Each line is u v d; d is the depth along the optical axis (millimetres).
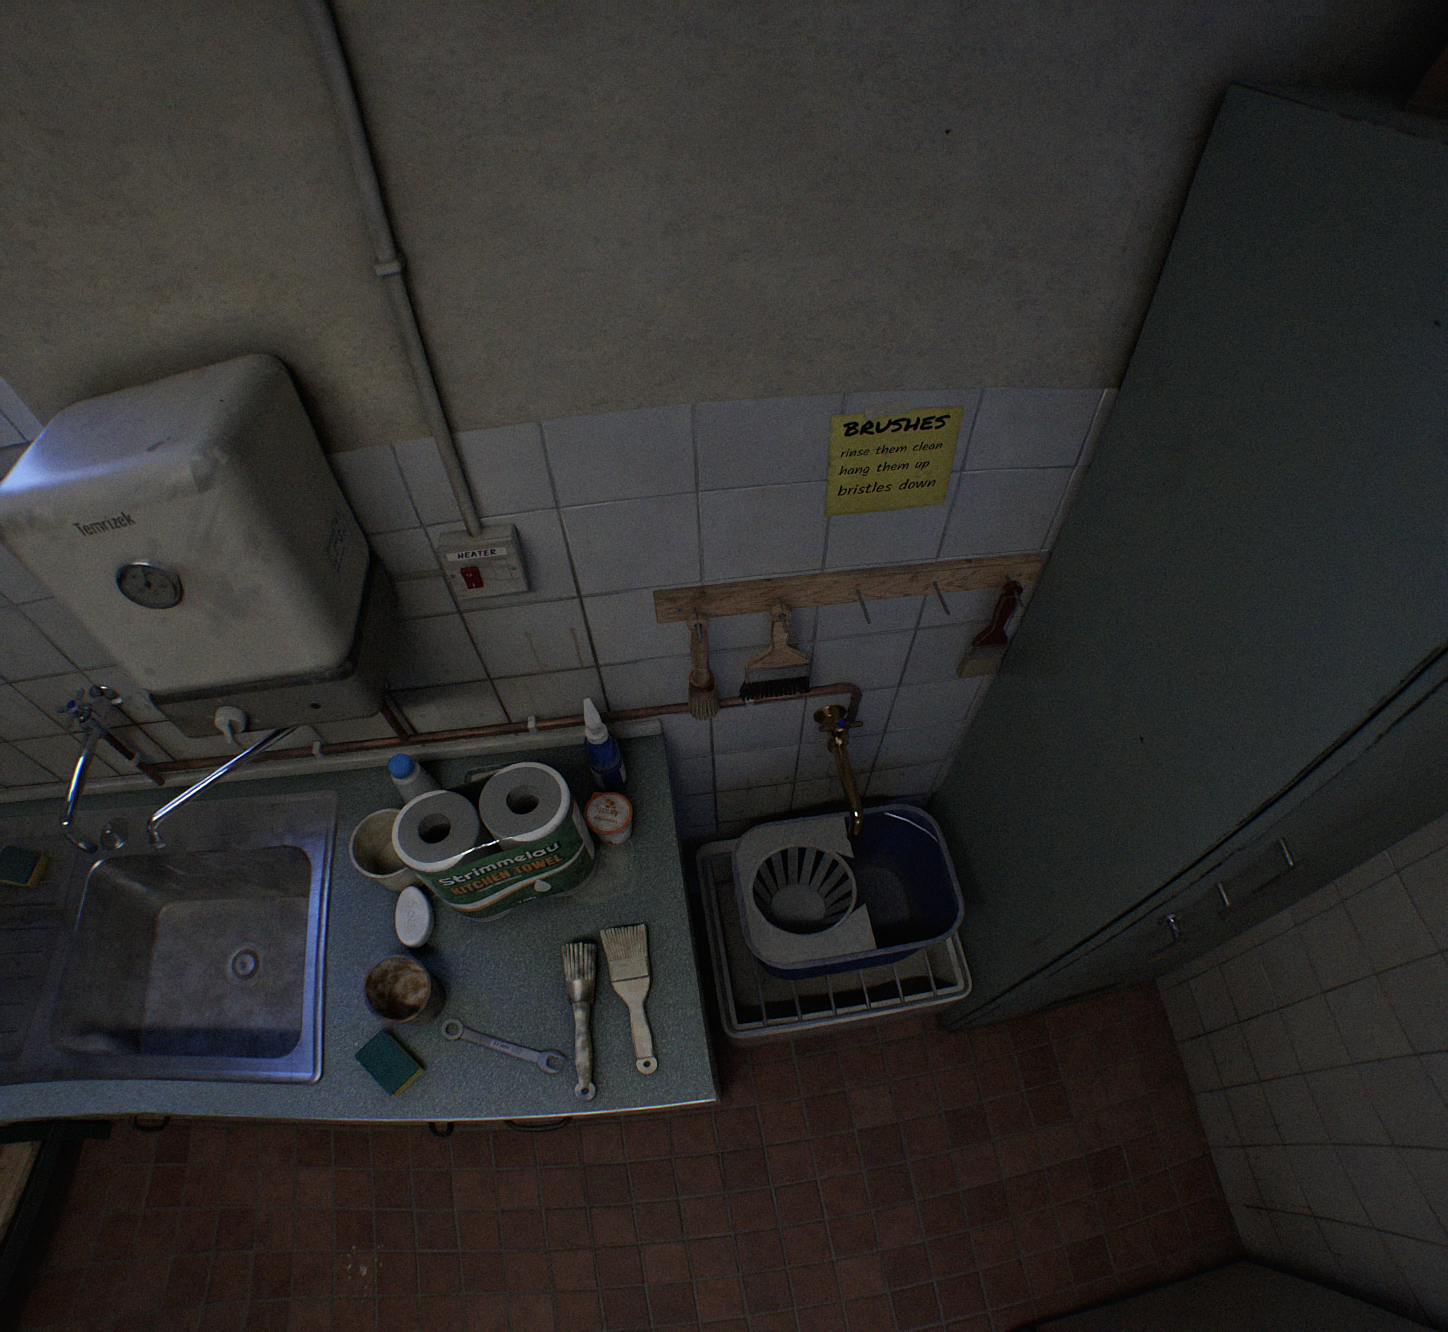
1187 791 734
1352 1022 1067
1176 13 437
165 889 1164
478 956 993
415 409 676
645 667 1085
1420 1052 927
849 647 1118
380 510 771
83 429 506
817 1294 1327
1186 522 682
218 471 486
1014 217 588
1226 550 628
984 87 482
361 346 606
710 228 575
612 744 1096
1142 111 499
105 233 455
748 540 903
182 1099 827
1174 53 460
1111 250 619
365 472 725
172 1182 1397
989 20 437
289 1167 1452
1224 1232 1342
